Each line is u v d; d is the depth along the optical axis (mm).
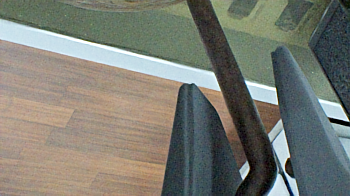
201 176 120
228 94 142
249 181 128
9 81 1519
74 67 1531
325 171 103
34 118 1617
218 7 299
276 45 323
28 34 285
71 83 1563
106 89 1600
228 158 134
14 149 1677
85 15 287
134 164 1815
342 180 101
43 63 1503
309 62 336
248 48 320
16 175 1746
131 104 1653
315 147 107
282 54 122
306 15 313
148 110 1680
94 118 1660
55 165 1751
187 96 129
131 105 1655
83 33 293
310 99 114
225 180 129
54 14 283
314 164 105
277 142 1544
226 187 128
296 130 110
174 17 298
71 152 1729
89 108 1632
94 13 287
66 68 1528
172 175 119
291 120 112
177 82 1633
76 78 1555
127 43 302
